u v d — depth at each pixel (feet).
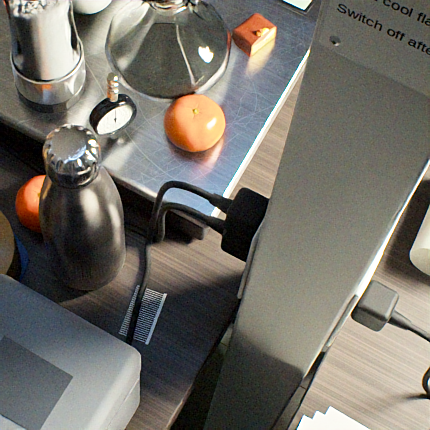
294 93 3.014
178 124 2.618
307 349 2.432
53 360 2.180
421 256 2.662
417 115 1.377
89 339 2.200
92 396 2.141
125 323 2.692
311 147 1.620
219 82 2.806
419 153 1.453
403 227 2.801
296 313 2.272
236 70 2.823
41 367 2.172
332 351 2.641
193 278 2.750
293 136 1.623
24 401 2.138
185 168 2.684
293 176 1.738
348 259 1.888
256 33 2.786
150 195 2.663
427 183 2.863
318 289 2.087
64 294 2.739
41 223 2.443
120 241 2.545
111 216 2.382
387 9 1.210
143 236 2.800
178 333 2.679
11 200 2.874
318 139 1.587
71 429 2.109
